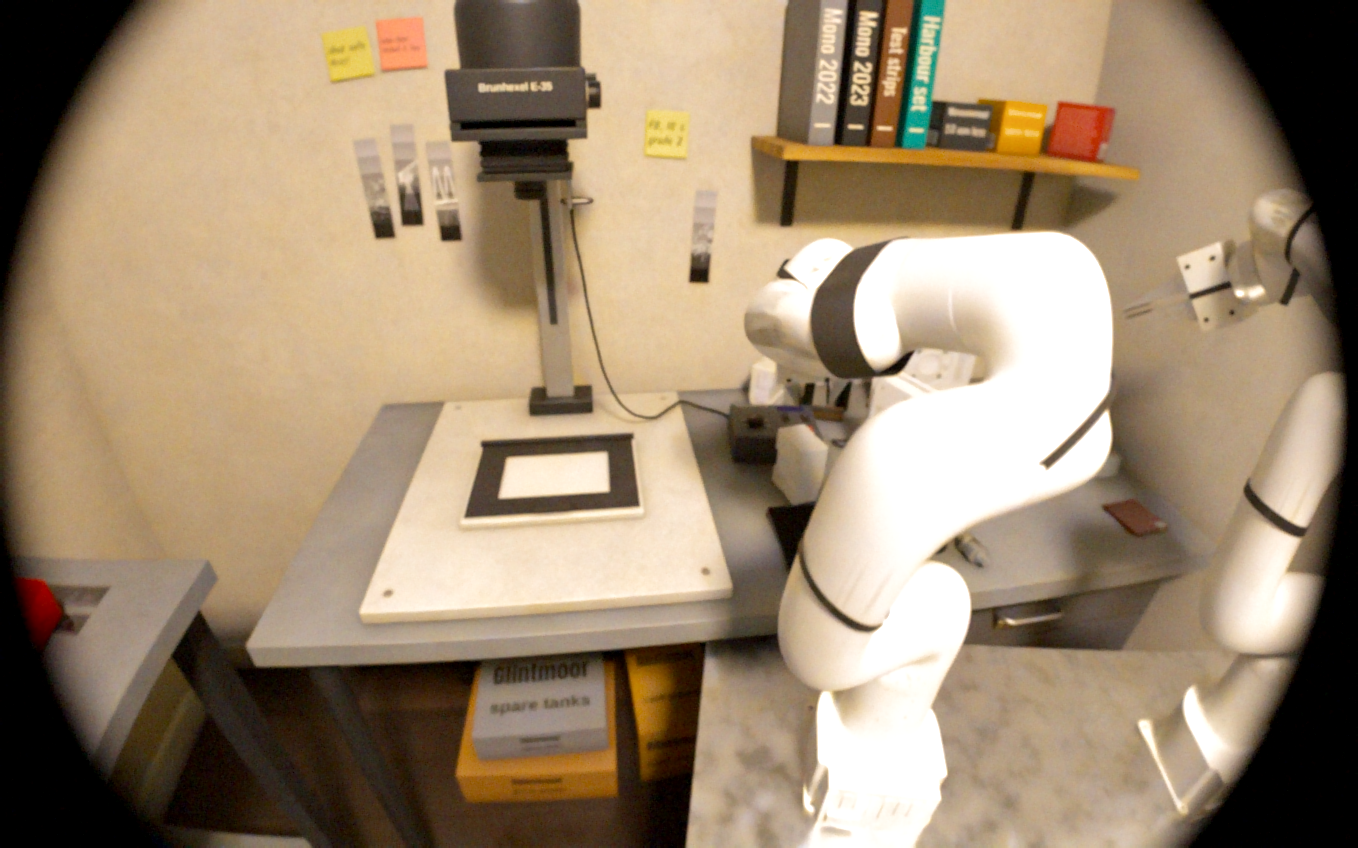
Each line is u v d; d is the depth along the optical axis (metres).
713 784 0.588
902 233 1.137
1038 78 1.012
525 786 1.210
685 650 1.380
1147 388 0.988
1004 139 0.925
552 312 1.012
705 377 1.241
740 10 0.914
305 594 0.728
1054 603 0.847
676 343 1.195
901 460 0.301
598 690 1.271
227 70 0.850
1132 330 1.014
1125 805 0.538
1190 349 0.893
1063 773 0.581
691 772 1.310
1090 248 1.100
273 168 0.938
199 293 1.020
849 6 0.787
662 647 1.387
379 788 0.875
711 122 0.997
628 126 0.985
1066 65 1.004
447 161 0.973
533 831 1.184
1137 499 0.922
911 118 0.850
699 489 0.906
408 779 1.268
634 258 1.098
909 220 1.125
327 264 1.031
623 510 0.840
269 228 0.985
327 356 1.116
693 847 0.532
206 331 1.056
